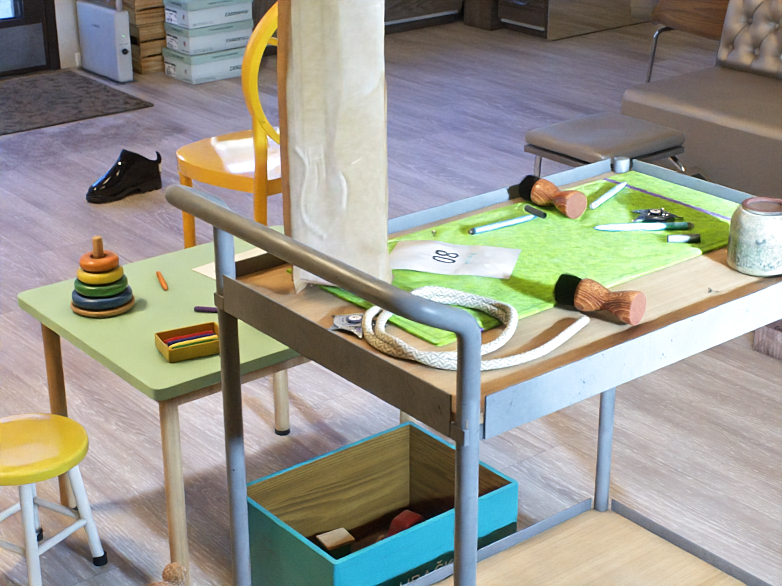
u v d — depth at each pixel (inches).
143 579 101.69
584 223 77.13
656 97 164.49
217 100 223.29
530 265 71.46
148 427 122.95
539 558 89.78
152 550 105.16
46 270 156.99
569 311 66.48
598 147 147.56
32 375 132.56
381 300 53.78
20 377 132.18
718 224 76.87
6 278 154.88
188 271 107.56
